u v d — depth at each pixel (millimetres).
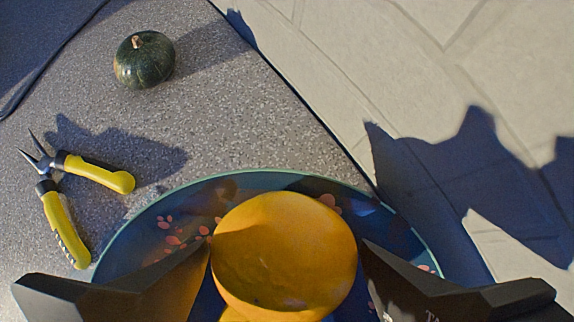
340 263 97
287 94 259
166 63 227
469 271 164
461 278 179
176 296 82
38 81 244
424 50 106
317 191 148
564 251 79
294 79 251
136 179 217
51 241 186
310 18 166
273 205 109
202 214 146
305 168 235
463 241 155
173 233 142
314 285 90
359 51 148
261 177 145
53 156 215
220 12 304
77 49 264
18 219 187
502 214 111
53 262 179
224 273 99
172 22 285
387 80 143
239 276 94
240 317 124
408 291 72
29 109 230
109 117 235
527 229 98
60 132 224
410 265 84
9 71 247
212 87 255
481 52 80
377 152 200
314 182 146
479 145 107
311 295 90
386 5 108
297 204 112
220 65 265
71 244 173
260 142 239
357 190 144
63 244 171
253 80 261
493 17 67
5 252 172
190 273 94
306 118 251
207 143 235
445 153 133
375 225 147
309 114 253
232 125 243
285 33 208
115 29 278
